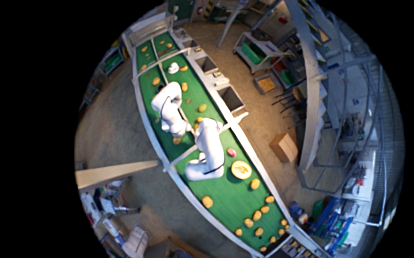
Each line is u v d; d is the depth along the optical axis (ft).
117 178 0.591
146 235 3.434
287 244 4.941
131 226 3.250
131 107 3.848
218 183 3.151
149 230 3.931
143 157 4.342
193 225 5.177
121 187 2.707
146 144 4.432
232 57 6.306
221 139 3.218
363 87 3.659
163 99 1.294
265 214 3.721
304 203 8.548
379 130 6.541
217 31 5.791
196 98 2.953
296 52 4.660
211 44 5.675
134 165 1.067
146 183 4.334
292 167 7.827
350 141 9.097
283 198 7.495
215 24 5.612
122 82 3.024
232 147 3.332
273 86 7.231
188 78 2.829
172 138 2.707
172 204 4.849
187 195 2.661
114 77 2.274
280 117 7.521
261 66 6.317
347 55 2.891
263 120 6.969
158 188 4.614
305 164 6.790
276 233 3.957
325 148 10.088
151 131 2.324
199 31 5.134
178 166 2.755
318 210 9.433
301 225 8.621
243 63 6.614
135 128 4.099
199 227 5.296
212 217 2.874
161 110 1.282
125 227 2.887
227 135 3.285
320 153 9.557
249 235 3.470
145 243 2.757
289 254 4.393
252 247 3.514
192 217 5.207
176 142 2.603
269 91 6.928
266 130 7.024
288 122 7.804
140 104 2.114
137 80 1.916
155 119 2.492
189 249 4.835
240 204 3.375
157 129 2.528
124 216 3.128
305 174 8.467
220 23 5.850
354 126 11.227
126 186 3.663
